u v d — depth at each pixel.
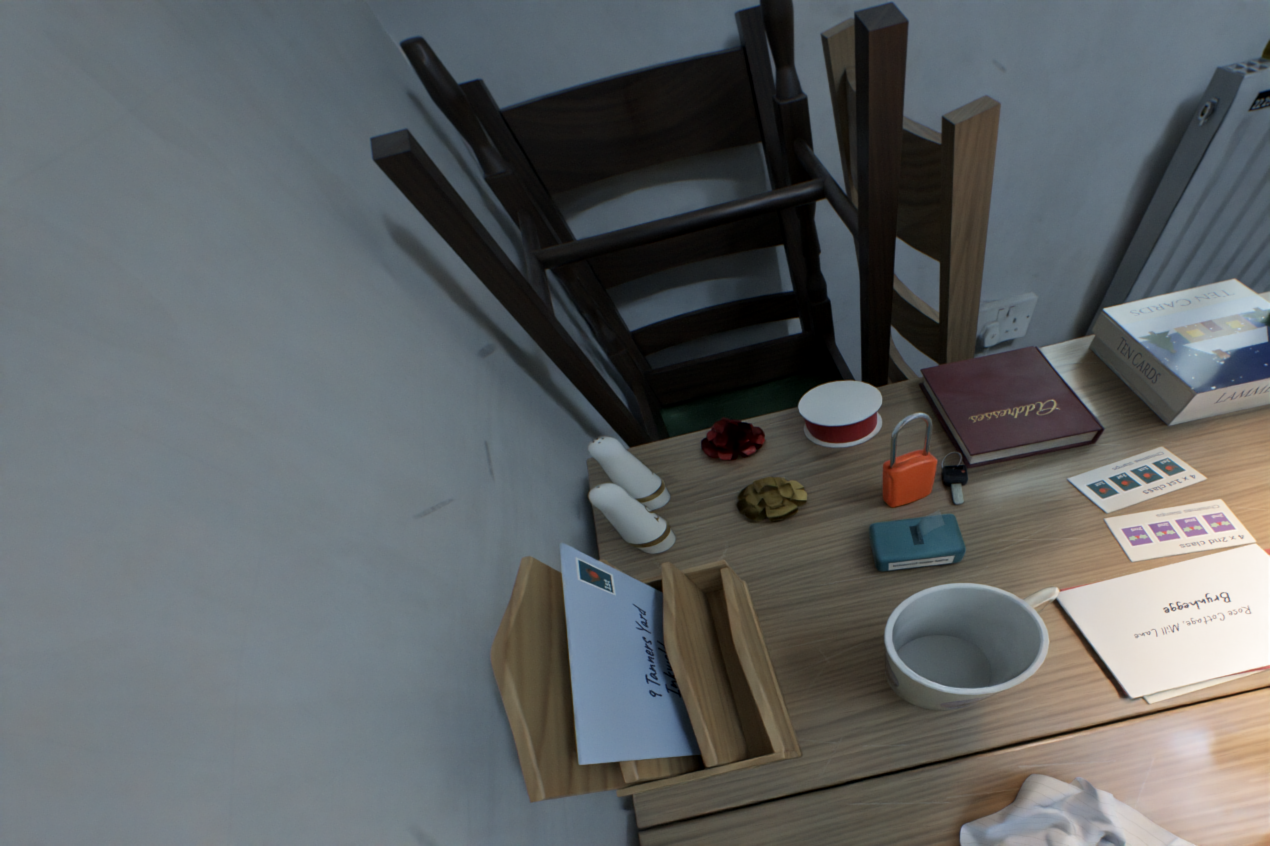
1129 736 0.253
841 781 0.262
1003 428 0.343
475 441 0.306
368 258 0.275
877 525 0.308
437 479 0.257
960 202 0.318
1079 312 0.914
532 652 0.201
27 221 0.134
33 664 0.105
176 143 0.188
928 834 0.243
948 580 0.311
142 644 0.123
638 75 0.475
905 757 0.263
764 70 0.479
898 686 0.238
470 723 0.213
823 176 0.439
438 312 0.325
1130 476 0.329
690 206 0.609
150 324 0.154
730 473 0.383
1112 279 0.832
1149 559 0.300
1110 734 0.255
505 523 0.302
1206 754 0.244
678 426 0.819
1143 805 0.237
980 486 0.344
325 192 0.262
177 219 0.176
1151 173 0.695
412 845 0.168
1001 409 0.352
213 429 0.159
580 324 0.678
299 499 0.178
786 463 0.380
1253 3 0.541
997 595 0.202
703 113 0.509
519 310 0.351
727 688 0.276
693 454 0.399
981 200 0.320
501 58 0.459
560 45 0.460
